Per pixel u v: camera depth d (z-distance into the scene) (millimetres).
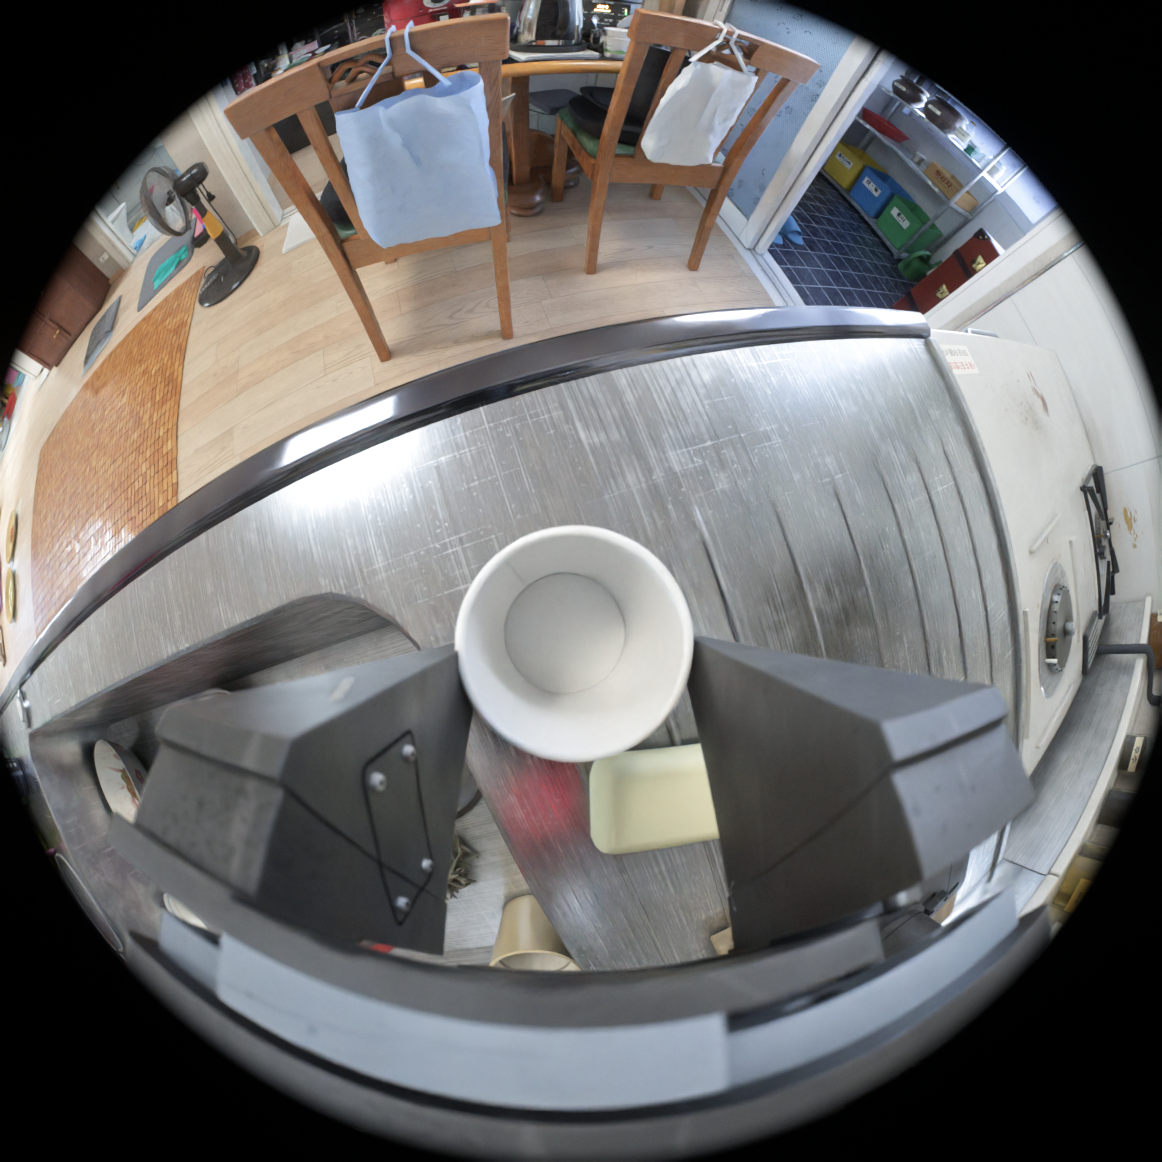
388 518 165
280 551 159
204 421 957
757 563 177
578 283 1094
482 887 327
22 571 717
